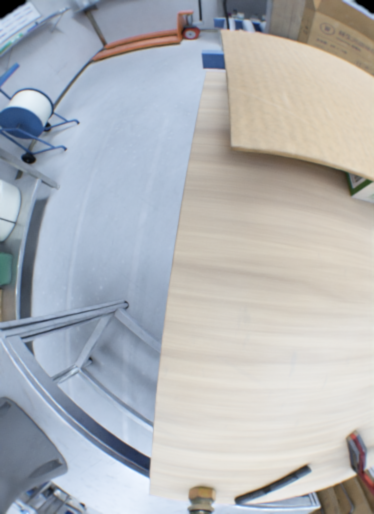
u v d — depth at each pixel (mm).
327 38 160
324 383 144
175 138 952
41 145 1106
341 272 151
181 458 153
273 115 71
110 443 220
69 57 883
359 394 135
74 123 1073
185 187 173
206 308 164
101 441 213
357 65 199
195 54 1019
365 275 147
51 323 398
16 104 514
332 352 146
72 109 1103
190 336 164
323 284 153
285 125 70
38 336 356
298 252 158
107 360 909
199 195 171
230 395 155
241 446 148
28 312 996
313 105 69
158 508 169
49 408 206
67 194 1010
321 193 158
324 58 70
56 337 956
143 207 940
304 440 138
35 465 130
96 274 945
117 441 233
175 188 928
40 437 190
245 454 146
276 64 74
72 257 971
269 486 129
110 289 931
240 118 73
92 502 182
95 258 952
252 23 333
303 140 69
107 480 186
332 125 67
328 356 147
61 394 250
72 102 1118
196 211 170
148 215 934
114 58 1144
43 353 964
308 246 157
